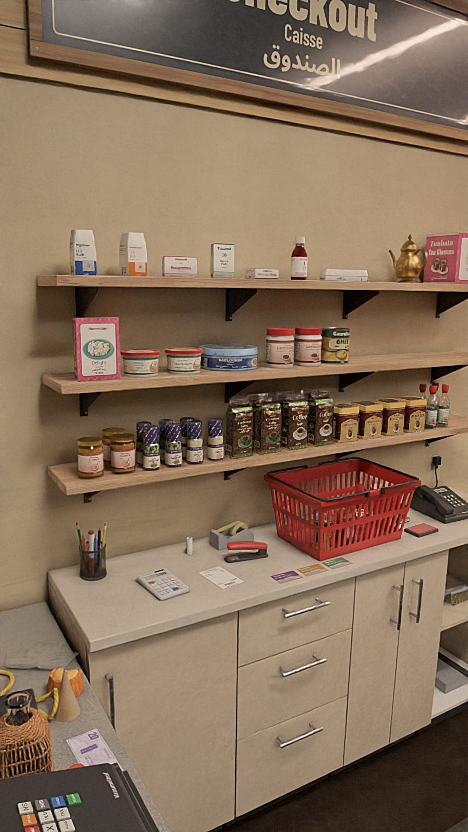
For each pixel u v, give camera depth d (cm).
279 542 212.9
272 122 198.9
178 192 187.4
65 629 174.8
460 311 261.4
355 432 216.8
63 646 166.3
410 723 230.2
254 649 182.9
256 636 182.3
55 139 166.6
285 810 208.2
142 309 188.9
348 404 220.1
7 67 155.7
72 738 131.9
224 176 194.1
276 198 205.2
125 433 178.6
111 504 196.3
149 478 176.7
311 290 219.7
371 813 207.1
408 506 213.4
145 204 182.9
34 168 165.3
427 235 237.6
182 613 165.5
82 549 184.6
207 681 176.1
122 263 170.9
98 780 103.4
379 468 226.5
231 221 198.4
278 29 189.7
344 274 208.3
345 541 201.8
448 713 254.1
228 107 188.6
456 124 235.2
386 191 228.4
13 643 167.2
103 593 175.6
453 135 234.4
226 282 177.0
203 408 206.6
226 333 205.5
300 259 197.4
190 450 185.1
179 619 163.9
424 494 241.3
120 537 200.2
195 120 185.6
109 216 178.2
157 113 179.3
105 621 160.9
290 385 223.2
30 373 175.5
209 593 176.7
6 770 104.2
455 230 250.6
